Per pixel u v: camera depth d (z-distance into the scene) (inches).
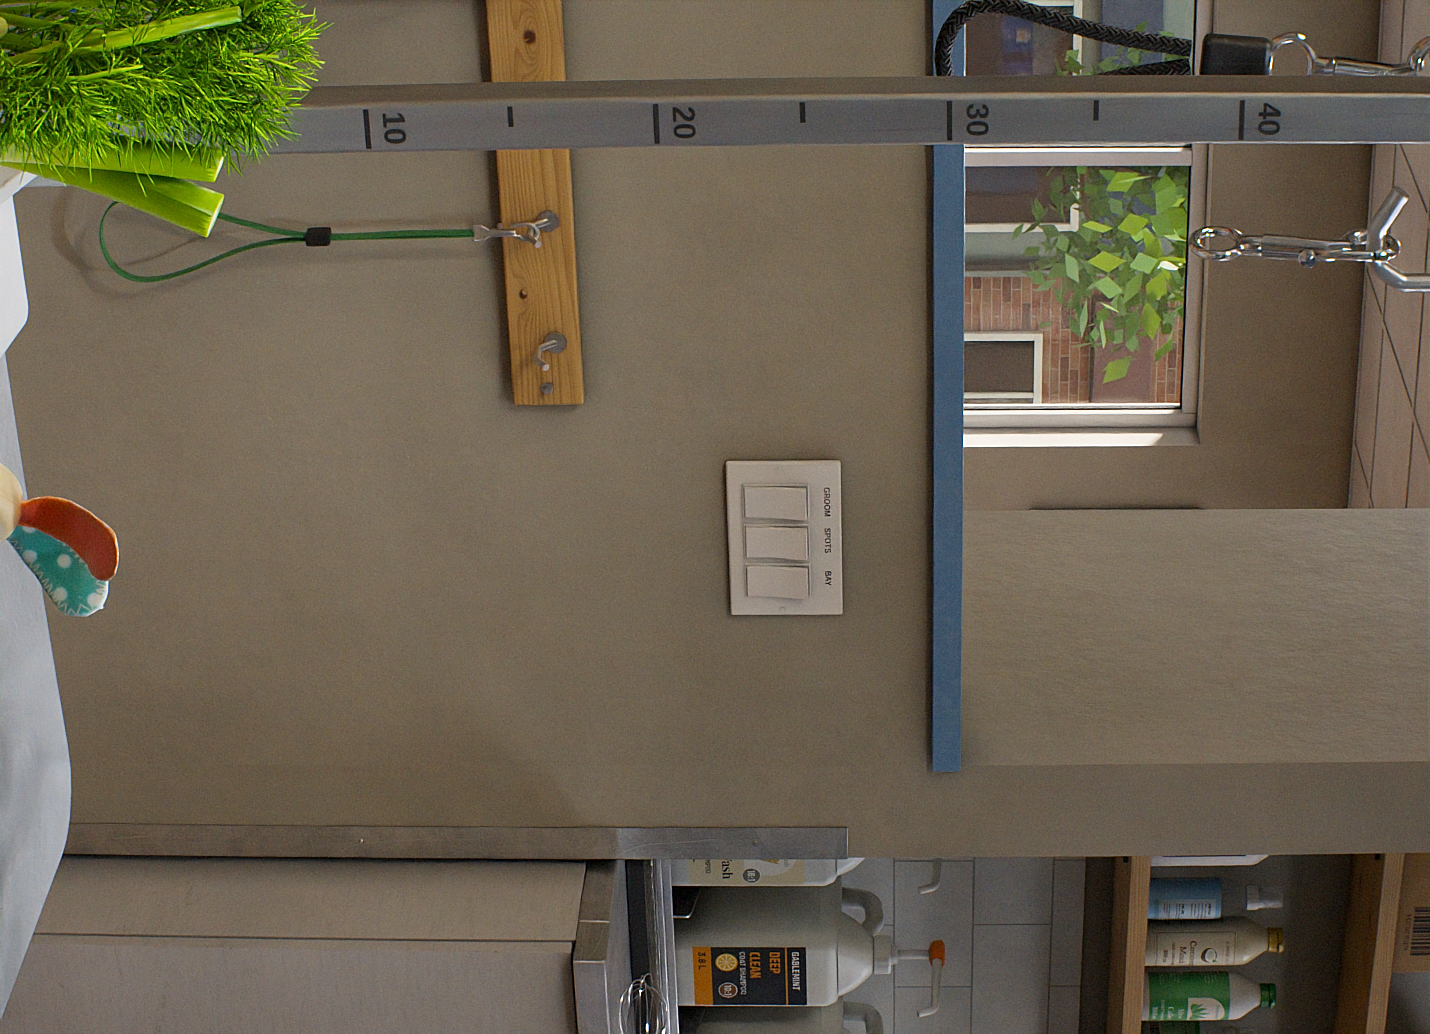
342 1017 129.13
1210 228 42.62
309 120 41.58
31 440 122.92
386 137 41.65
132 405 121.91
